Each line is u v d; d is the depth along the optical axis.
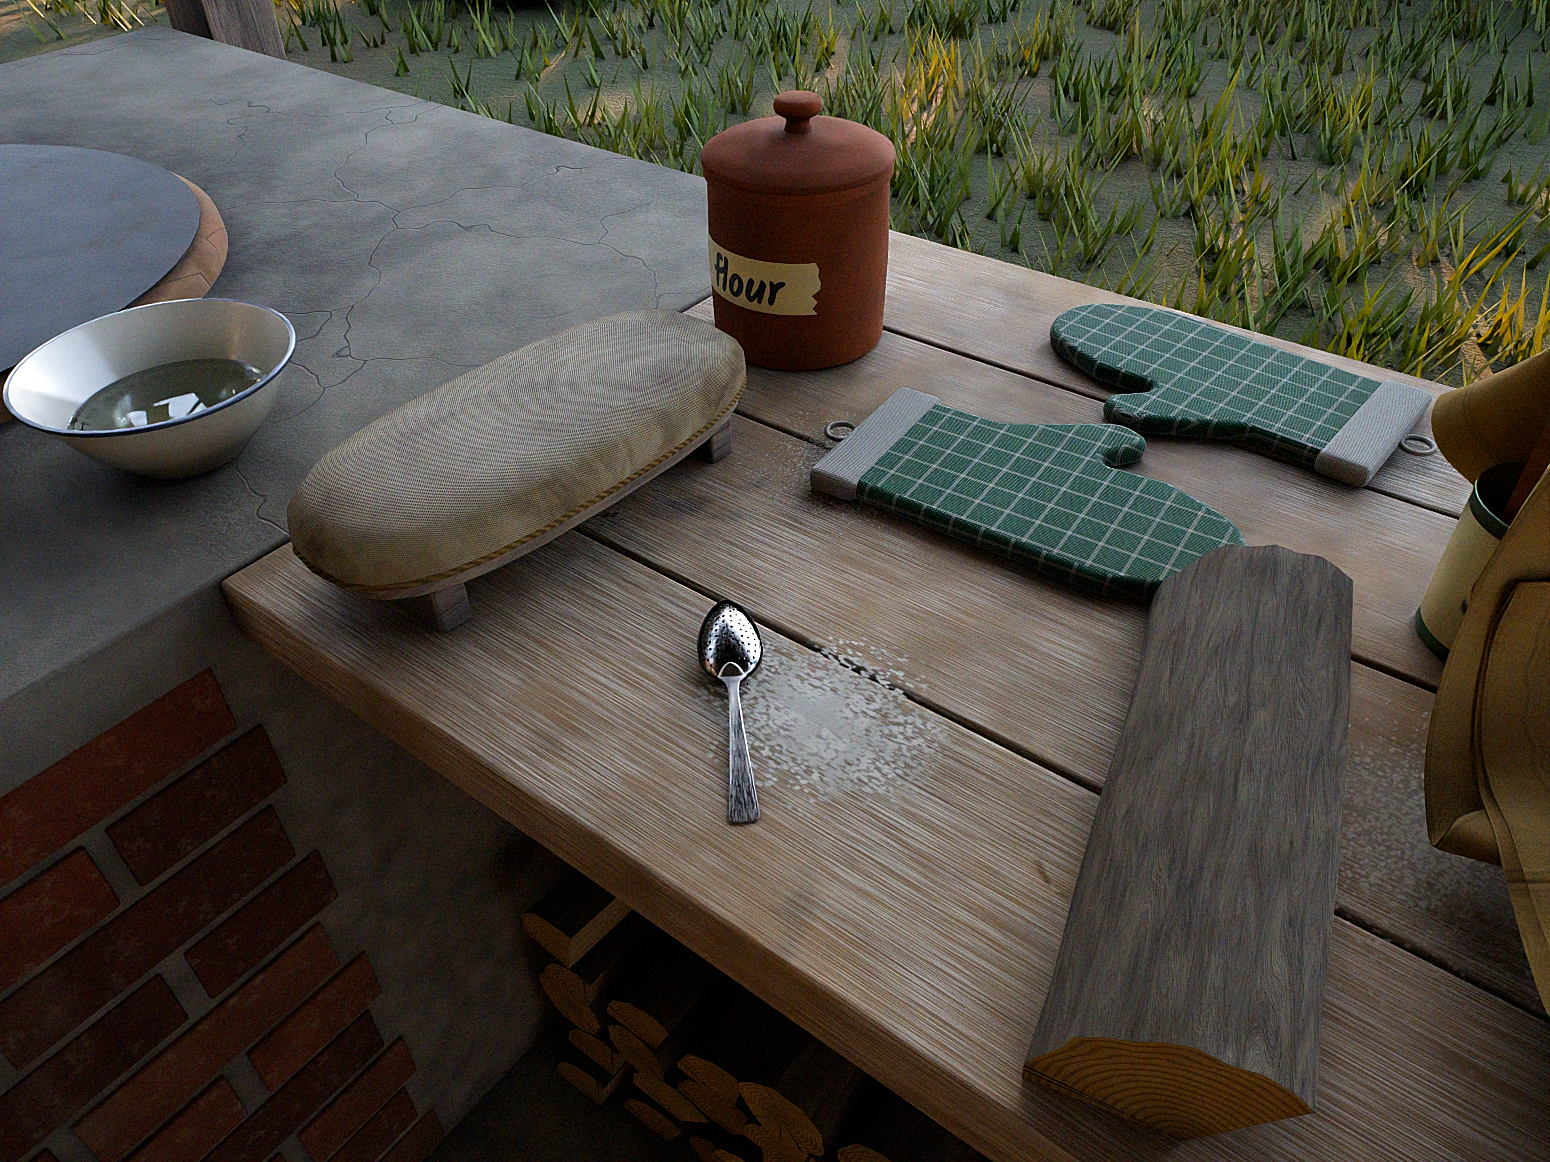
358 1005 1.057
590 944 1.097
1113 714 0.647
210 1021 0.914
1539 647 0.582
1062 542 0.742
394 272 1.106
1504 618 0.577
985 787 0.609
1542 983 0.470
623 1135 1.278
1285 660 0.585
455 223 1.194
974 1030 0.504
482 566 0.690
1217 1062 0.426
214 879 0.864
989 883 0.563
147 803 0.790
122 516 0.808
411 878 1.058
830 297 0.905
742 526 0.787
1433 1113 0.473
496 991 1.251
